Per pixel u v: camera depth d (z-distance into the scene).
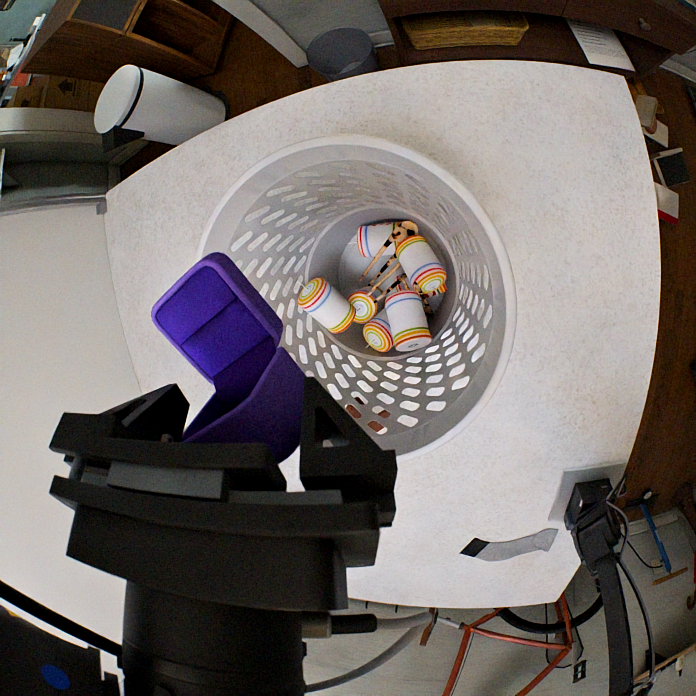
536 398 0.506
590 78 0.290
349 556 0.086
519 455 0.548
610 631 0.192
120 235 0.688
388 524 0.119
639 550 0.986
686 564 0.659
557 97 0.333
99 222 0.682
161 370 0.777
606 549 0.328
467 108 0.393
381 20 0.755
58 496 0.062
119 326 0.778
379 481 0.102
